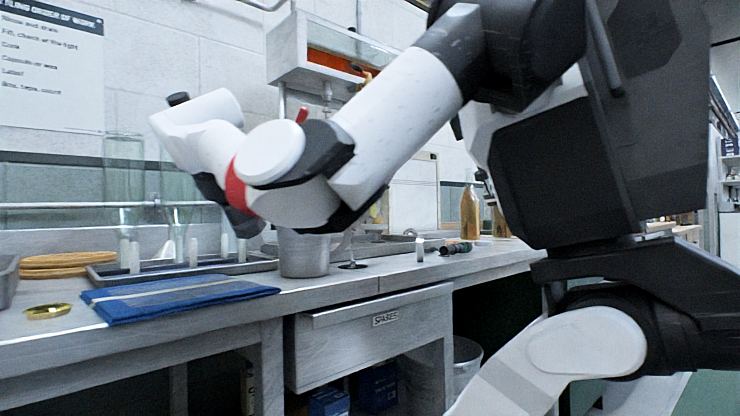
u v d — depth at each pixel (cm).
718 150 510.2
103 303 49.9
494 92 41.0
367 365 75.4
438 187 183.1
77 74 98.9
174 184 114.5
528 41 33.7
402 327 82.6
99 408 100.9
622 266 46.9
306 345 65.9
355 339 73.4
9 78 90.0
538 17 32.9
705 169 39.7
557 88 44.7
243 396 116.1
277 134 36.4
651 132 42.3
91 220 100.5
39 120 93.6
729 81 1218.9
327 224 42.6
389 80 37.2
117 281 62.8
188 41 118.1
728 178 512.8
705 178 40.0
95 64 101.5
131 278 63.9
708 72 39.2
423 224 175.4
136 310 46.0
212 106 54.2
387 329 79.5
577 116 44.8
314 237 72.3
